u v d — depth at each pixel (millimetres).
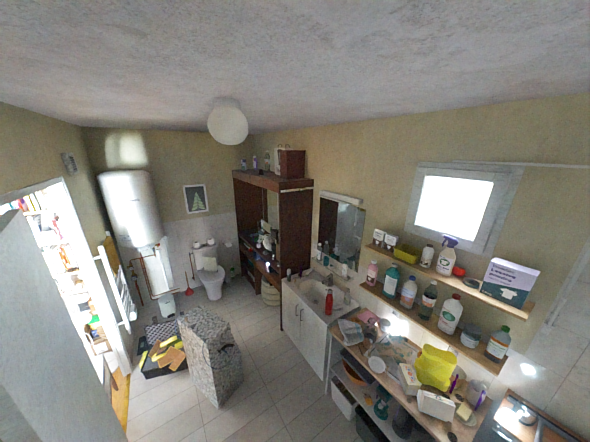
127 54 516
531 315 1059
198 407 1934
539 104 916
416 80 692
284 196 2153
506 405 1109
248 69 608
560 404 1030
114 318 2017
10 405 440
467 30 401
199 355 1797
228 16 364
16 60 558
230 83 740
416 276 1528
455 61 542
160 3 333
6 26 400
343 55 512
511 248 1075
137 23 387
